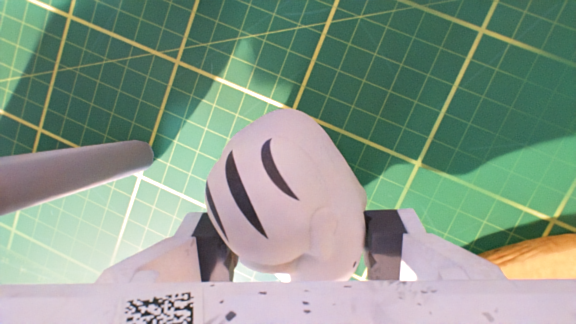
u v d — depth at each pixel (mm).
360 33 147
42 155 121
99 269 183
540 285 74
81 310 71
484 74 141
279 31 153
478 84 142
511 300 70
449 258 96
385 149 152
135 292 76
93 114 172
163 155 169
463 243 151
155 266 100
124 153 146
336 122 153
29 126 179
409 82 147
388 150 151
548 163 142
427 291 73
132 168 151
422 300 71
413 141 149
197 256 113
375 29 146
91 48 168
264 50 155
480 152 145
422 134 148
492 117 143
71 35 169
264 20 153
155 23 161
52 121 176
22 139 180
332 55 150
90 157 129
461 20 140
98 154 134
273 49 154
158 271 101
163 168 170
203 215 123
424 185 151
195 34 159
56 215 183
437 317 67
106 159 136
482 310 68
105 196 177
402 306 70
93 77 170
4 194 98
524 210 145
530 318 66
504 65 140
